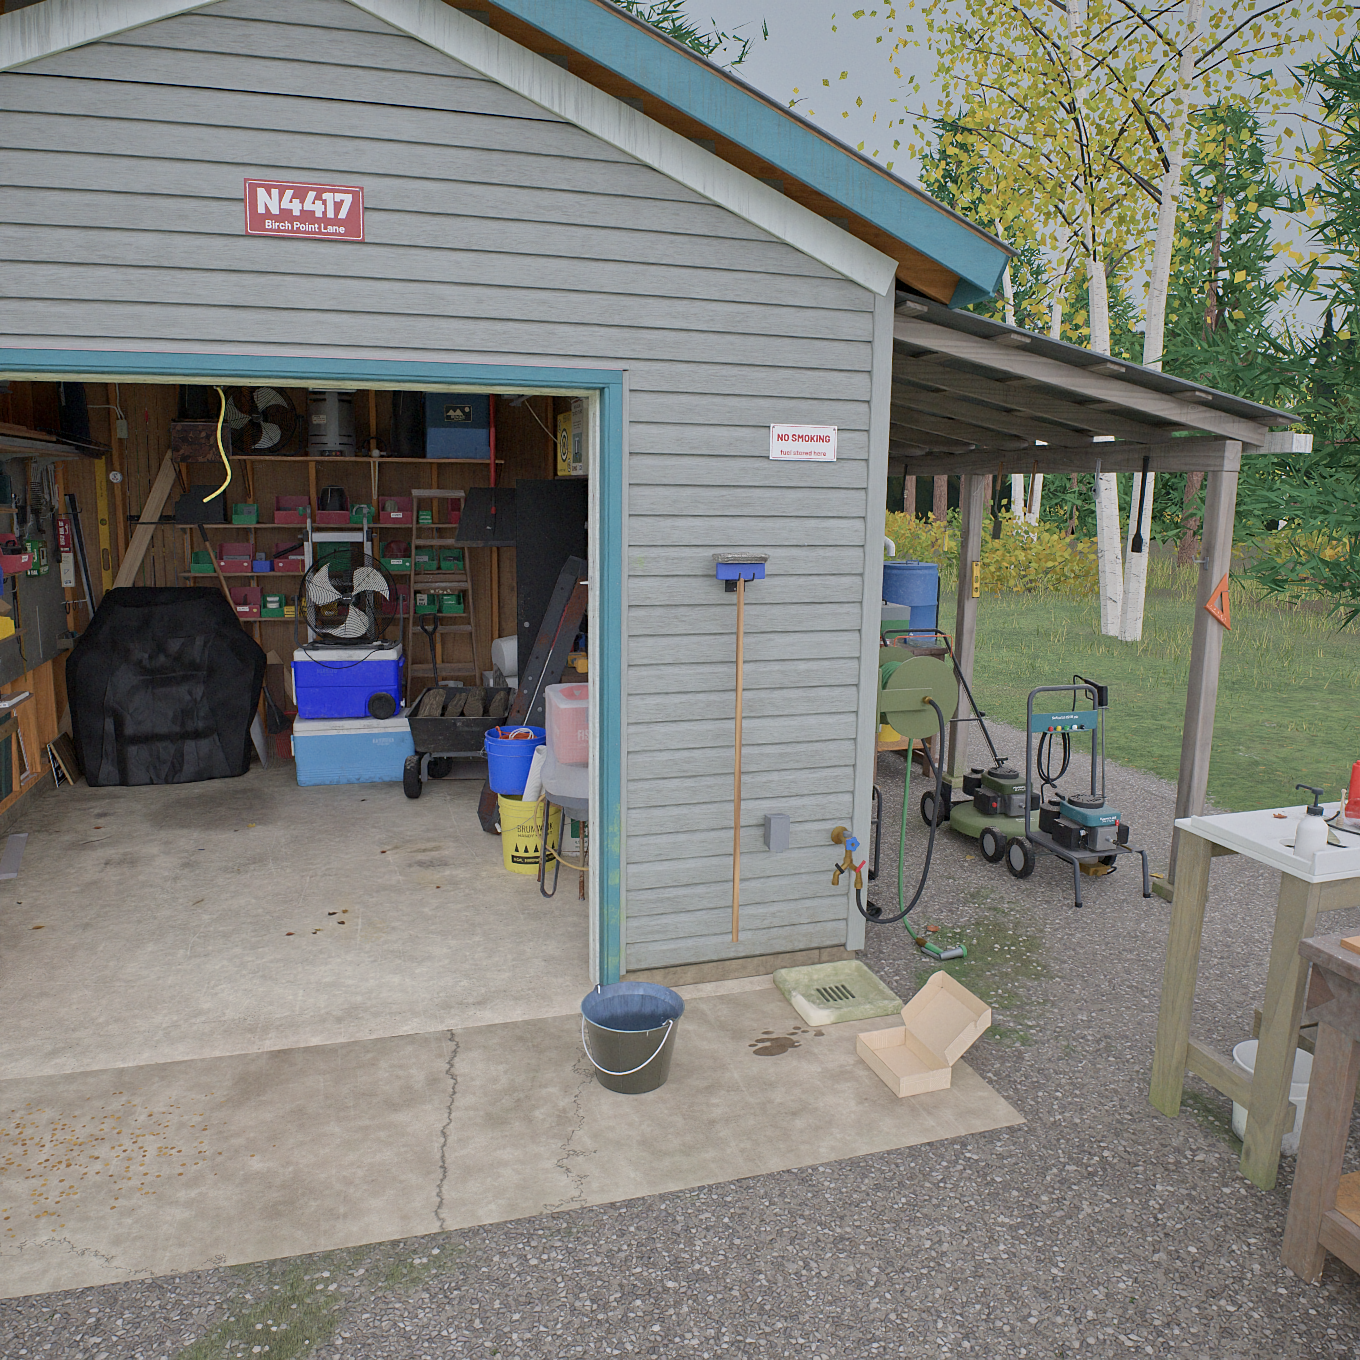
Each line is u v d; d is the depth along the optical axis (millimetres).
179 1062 3222
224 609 6423
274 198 2974
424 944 4130
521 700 5788
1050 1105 3072
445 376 3173
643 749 3599
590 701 3646
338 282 3072
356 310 3094
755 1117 3007
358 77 2984
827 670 3753
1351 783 2954
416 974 3870
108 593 6232
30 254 2817
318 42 2936
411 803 5989
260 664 6407
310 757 6252
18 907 4375
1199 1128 2949
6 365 2826
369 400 6925
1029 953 4120
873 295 3562
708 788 3696
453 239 3138
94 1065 3185
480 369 3198
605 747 3533
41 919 4261
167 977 3788
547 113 3153
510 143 3138
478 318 3211
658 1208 2608
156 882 4705
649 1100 3086
